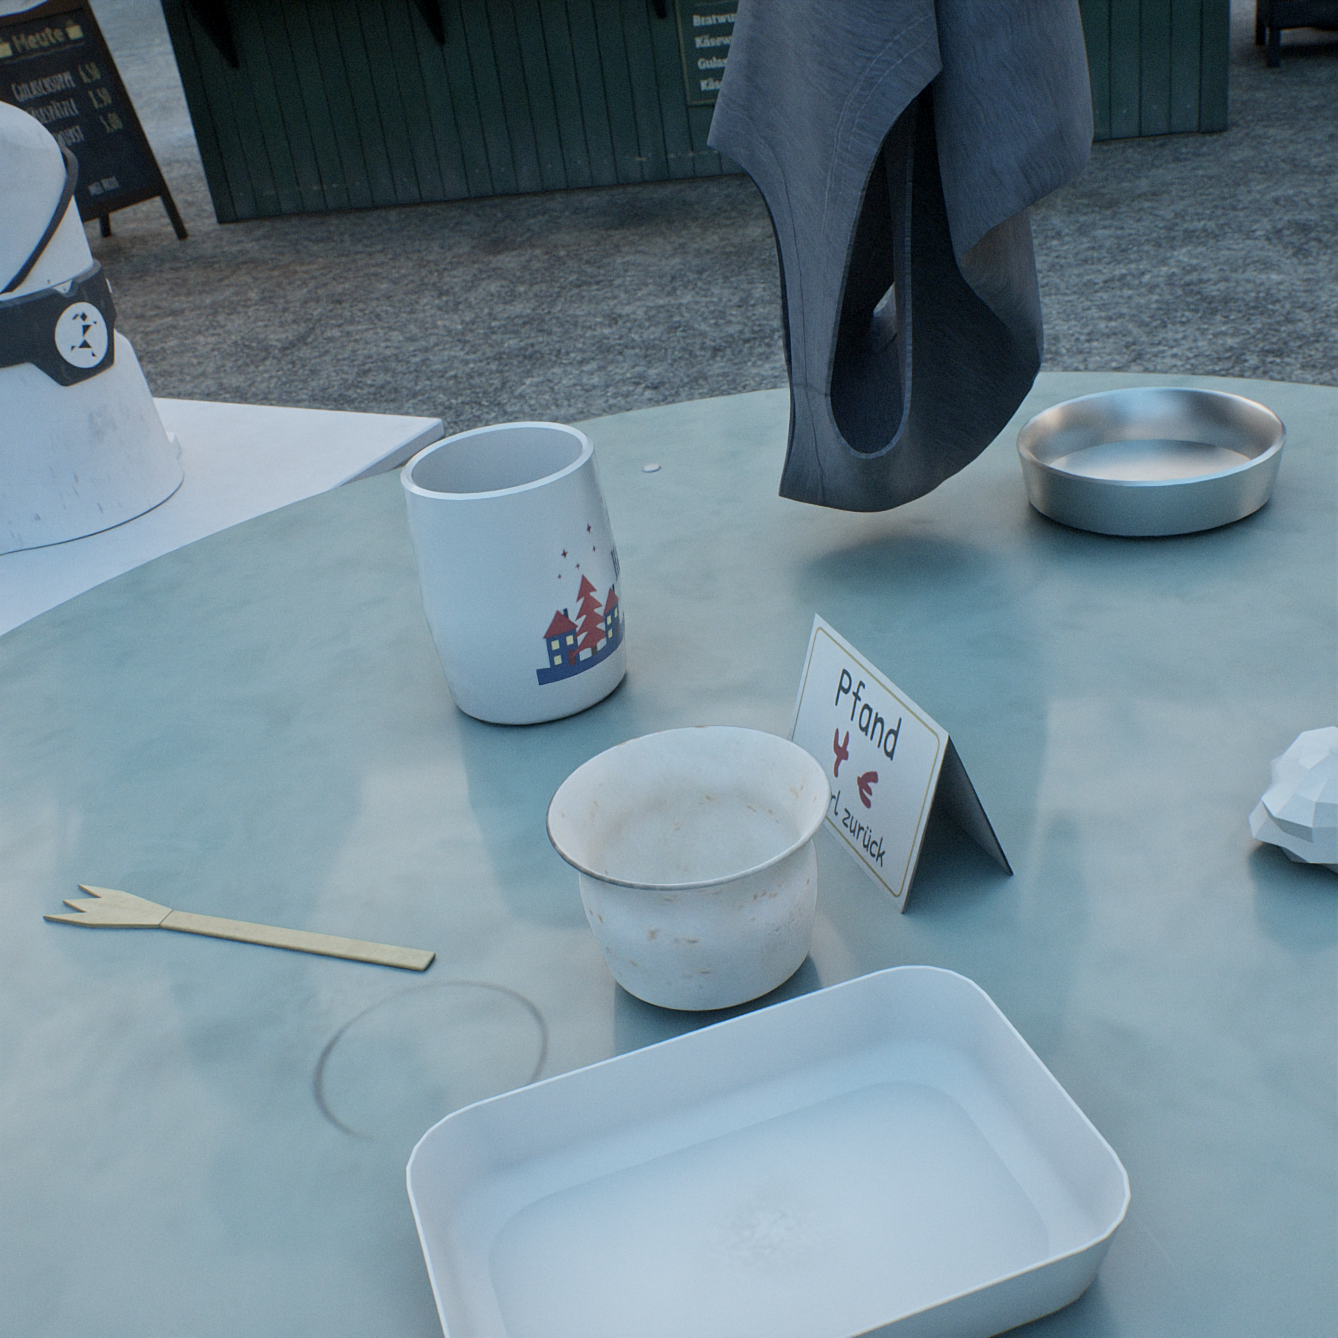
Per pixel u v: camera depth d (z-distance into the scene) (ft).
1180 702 1.882
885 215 2.257
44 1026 1.645
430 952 1.654
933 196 2.191
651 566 2.400
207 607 2.488
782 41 1.976
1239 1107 1.337
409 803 1.919
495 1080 1.486
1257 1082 1.358
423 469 2.035
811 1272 1.235
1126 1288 1.200
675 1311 1.220
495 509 1.890
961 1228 1.251
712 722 1.986
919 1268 1.224
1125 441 2.514
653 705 2.042
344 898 1.769
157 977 1.691
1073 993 1.482
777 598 2.253
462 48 19.263
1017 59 1.800
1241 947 1.505
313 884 1.800
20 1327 1.310
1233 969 1.481
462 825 1.863
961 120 1.845
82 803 2.023
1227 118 17.872
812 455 2.216
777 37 1.988
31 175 3.000
